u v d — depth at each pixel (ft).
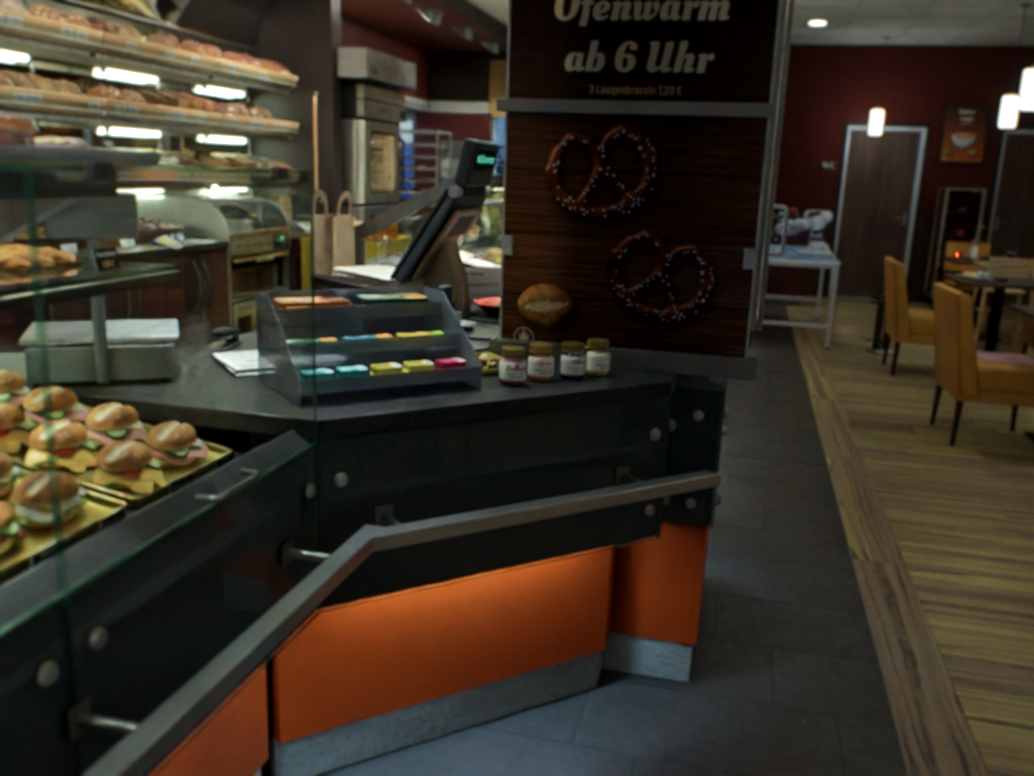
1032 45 34.338
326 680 6.839
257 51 23.273
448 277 9.907
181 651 4.662
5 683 3.511
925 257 36.854
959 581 10.978
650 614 8.452
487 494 6.740
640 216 7.616
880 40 34.517
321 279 13.308
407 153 47.699
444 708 7.552
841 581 10.853
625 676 8.615
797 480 14.474
